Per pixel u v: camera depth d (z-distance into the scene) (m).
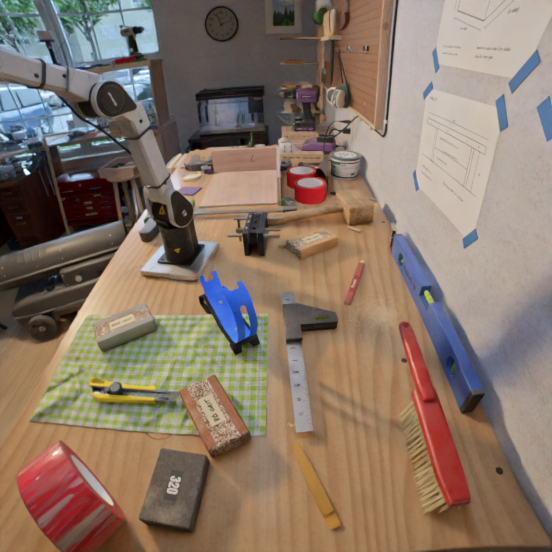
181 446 0.432
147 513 0.334
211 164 1.315
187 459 0.393
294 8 2.127
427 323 0.593
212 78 2.456
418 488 0.369
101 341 0.555
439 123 0.573
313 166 1.167
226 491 0.382
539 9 0.317
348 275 0.738
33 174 2.336
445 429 0.376
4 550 0.324
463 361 0.470
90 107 0.461
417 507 0.353
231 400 0.493
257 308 0.661
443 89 0.539
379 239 0.857
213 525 0.346
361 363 0.545
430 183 0.644
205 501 0.370
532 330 0.358
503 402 0.410
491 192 0.436
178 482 0.367
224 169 1.277
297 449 0.425
